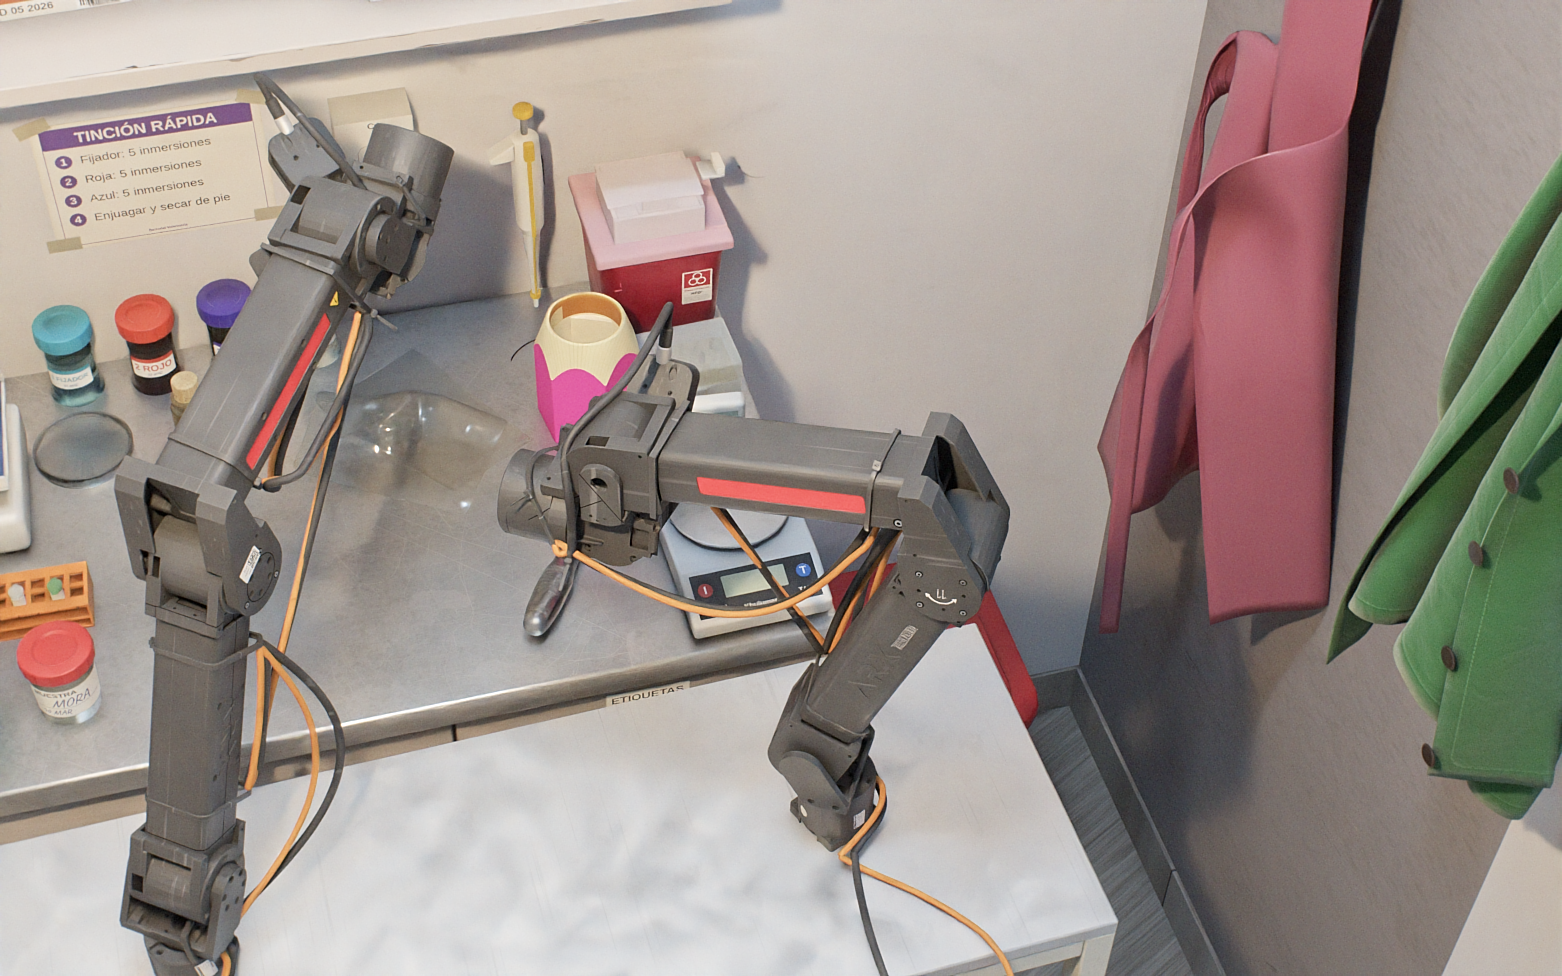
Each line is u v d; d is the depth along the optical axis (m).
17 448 2.003
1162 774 2.736
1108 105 2.284
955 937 1.754
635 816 1.826
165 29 1.764
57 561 1.974
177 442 1.495
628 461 1.564
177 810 1.606
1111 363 2.564
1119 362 2.566
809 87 2.163
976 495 1.560
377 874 1.783
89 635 1.826
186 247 2.096
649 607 1.952
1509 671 1.596
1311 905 2.370
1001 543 1.560
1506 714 1.628
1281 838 2.416
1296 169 1.863
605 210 2.089
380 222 1.575
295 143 1.691
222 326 2.074
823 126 2.202
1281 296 1.961
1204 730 2.576
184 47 1.748
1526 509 1.511
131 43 1.751
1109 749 2.892
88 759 1.828
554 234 2.206
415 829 1.813
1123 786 2.864
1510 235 1.467
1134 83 2.272
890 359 2.460
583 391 2.033
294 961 1.727
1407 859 2.132
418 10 1.789
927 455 1.508
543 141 2.122
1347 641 1.783
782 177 2.234
